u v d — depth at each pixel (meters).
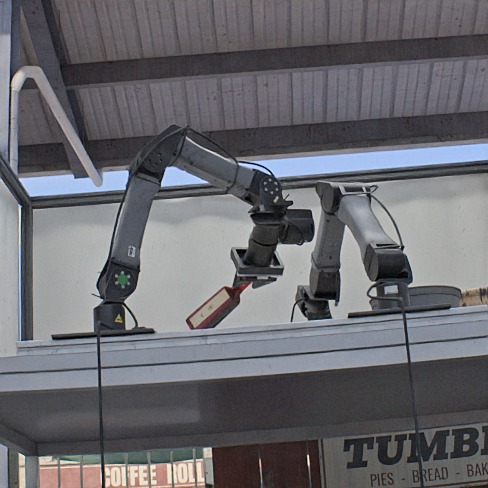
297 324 1.944
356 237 2.165
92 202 3.078
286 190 3.101
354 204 2.227
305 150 9.803
